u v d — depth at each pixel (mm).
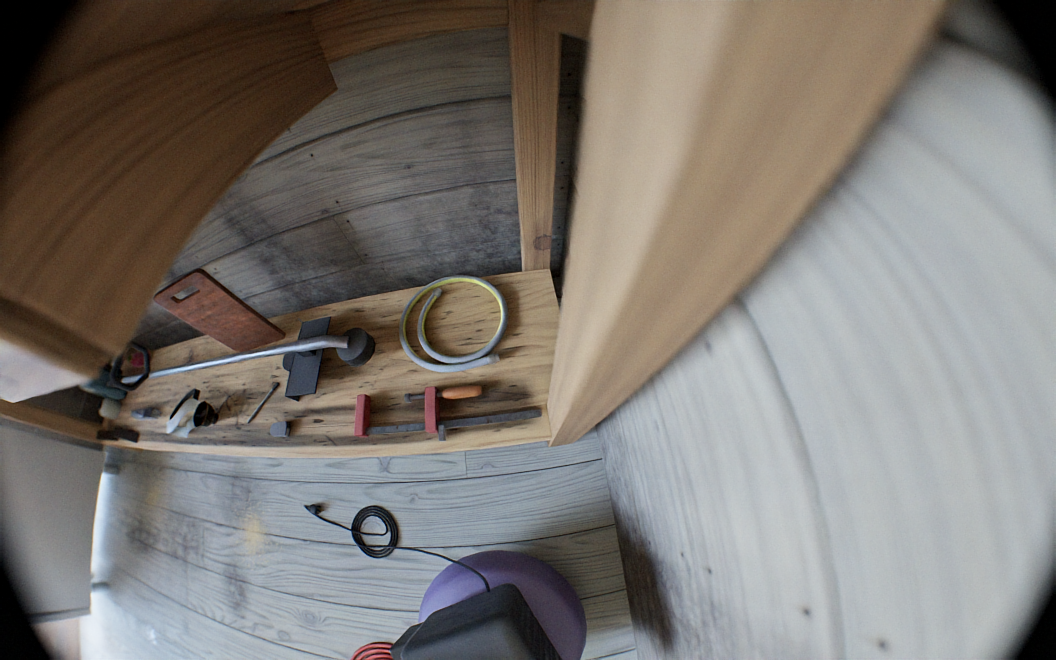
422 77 376
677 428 317
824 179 58
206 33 75
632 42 51
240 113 141
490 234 778
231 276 649
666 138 55
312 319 687
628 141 72
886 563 63
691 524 282
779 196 67
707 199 69
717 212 73
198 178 117
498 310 685
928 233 52
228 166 143
